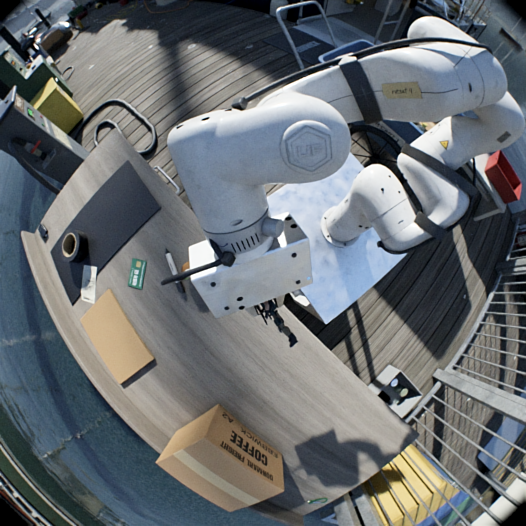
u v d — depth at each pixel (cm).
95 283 62.2
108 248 63.1
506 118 13.7
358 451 54.6
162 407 57.8
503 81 8.2
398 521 48.6
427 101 13.5
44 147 86.9
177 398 58.2
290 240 25.6
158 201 64.6
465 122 21.6
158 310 61.2
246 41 173.4
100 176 66.5
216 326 60.5
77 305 61.7
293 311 143.8
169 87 166.9
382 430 55.3
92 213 64.6
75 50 201.8
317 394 57.7
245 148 15.4
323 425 56.4
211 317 60.7
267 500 52.4
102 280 62.4
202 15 187.0
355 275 64.8
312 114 13.4
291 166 15.9
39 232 65.2
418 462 84.2
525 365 126.2
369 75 16.6
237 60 168.9
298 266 27.7
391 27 182.4
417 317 141.0
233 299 28.1
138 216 63.9
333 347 141.9
